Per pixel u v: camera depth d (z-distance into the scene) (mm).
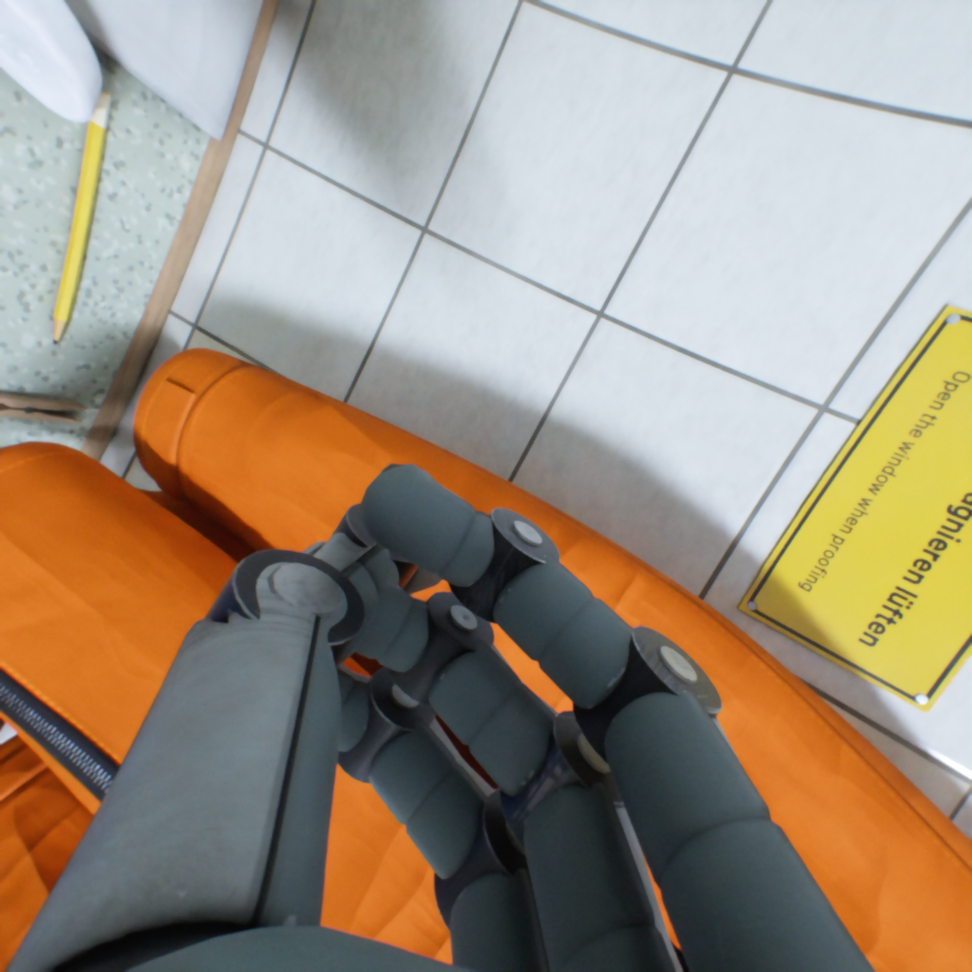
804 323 366
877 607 351
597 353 401
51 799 417
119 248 445
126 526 316
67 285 424
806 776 237
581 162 408
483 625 100
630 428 394
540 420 412
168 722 59
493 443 422
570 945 71
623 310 397
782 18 376
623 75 401
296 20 472
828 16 370
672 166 391
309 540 335
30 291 415
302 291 471
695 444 382
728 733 249
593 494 400
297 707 62
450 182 435
